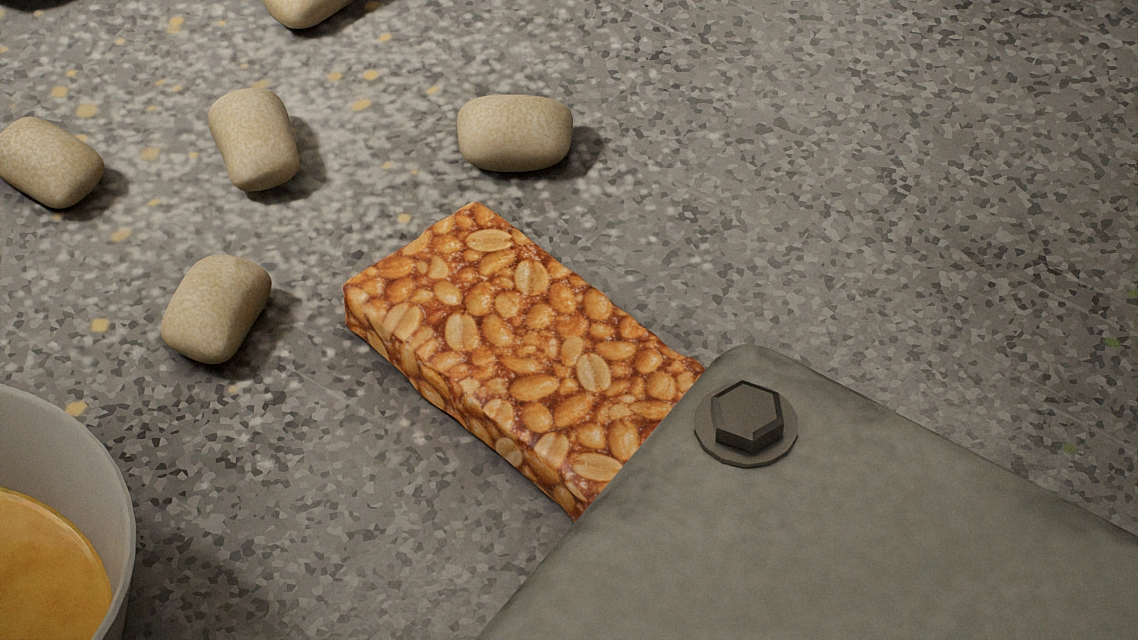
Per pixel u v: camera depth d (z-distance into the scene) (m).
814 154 0.600
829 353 0.558
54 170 0.576
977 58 0.623
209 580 0.515
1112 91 0.615
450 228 0.562
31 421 0.494
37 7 0.632
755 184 0.593
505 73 0.618
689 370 0.535
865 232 0.583
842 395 0.192
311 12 0.620
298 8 0.618
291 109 0.608
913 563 0.181
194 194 0.589
